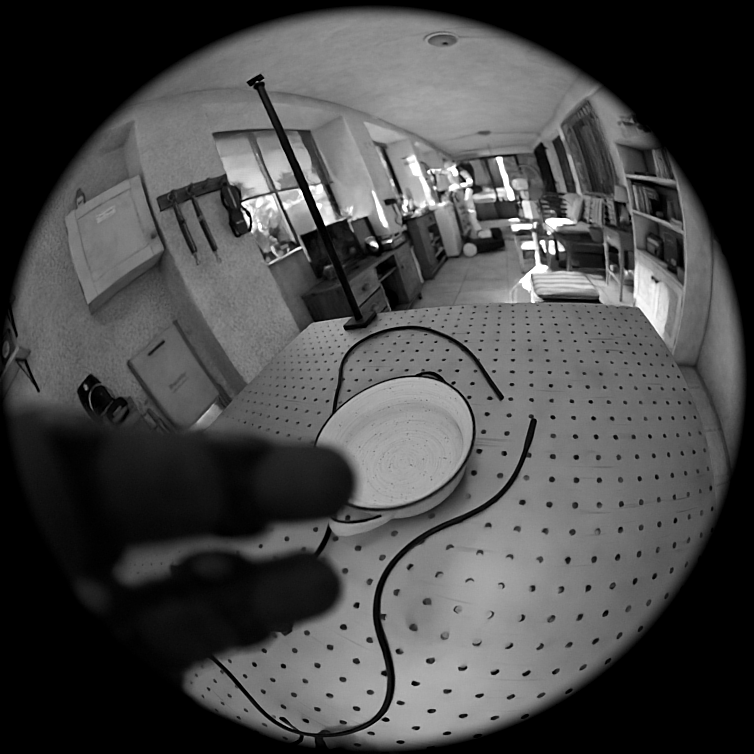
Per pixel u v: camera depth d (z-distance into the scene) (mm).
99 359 635
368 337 508
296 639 127
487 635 98
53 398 392
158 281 866
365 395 281
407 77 1007
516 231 2162
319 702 65
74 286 446
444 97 1481
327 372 460
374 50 542
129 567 192
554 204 2376
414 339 448
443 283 2697
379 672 93
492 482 204
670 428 127
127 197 467
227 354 1043
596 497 141
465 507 196
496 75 777
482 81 970
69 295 430
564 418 218
